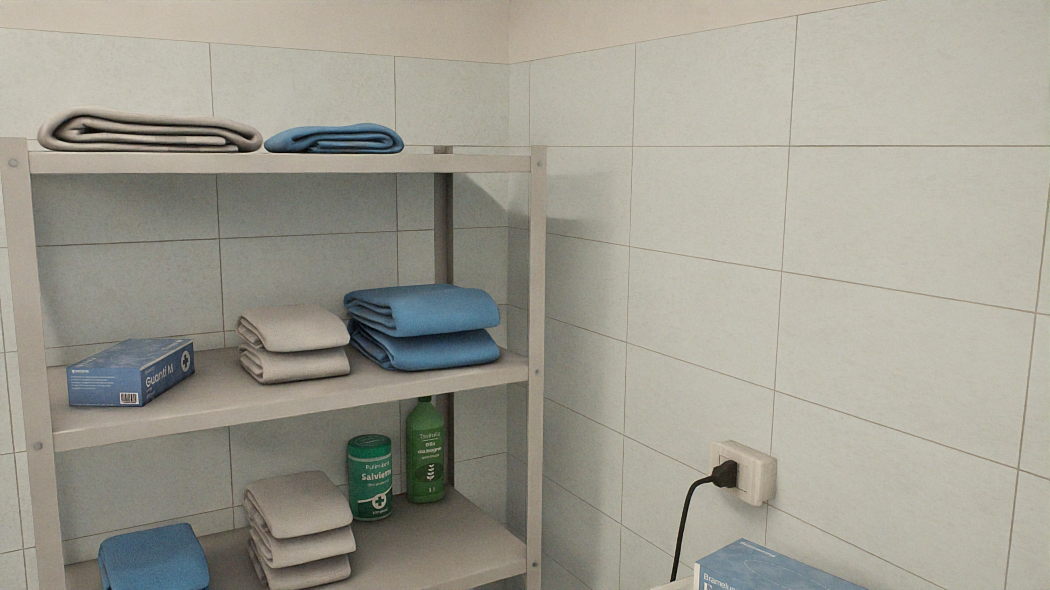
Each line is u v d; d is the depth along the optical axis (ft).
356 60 6.056
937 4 3.564
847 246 4.050
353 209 6.208
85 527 5.573
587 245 5.946
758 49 4.441
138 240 5.484
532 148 5.224
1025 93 3.280
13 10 4.952
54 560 4.152
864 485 4.071
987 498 3.539
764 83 4.423
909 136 3.723
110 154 4.024
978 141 3.456
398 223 6.409
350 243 6.235
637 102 5.344
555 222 6.285
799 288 4.325
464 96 6.539
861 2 3.881
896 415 3.888
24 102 5.047
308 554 5.173
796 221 4.308
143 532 5.196
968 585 3.643
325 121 6.005
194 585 4.841
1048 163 3.226
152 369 4.601
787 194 4.346
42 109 5.100
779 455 4.531
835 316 4.143
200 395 4.716
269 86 5.769
